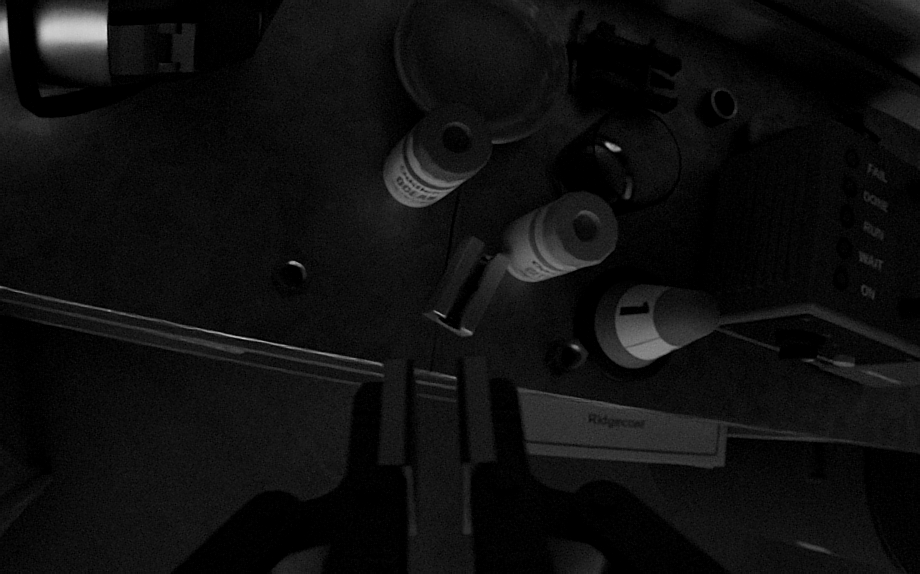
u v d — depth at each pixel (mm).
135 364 1393
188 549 1384
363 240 639
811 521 1240
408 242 651
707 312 599
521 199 690
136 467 1371
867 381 779
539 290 686
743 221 696
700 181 759
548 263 613
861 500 1093
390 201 650
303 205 625
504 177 687
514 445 165
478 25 686
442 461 1570
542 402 1076
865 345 640
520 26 702
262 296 606
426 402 1573
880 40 778
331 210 633
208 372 1438
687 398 725
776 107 809
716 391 737
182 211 592
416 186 602
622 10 754
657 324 625
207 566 132
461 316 635
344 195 638
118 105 583
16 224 547
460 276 633
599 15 743
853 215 608
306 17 643
